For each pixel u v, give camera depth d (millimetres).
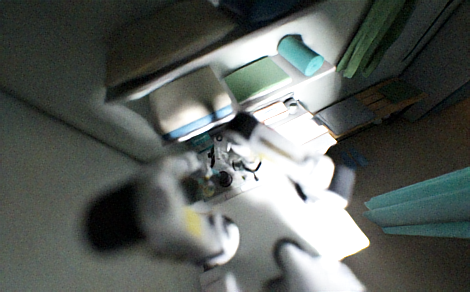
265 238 468
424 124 1754
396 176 1571
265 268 433
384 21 870
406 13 882
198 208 1562
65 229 621
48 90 688
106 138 997
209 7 514
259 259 446
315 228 451
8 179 534
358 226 1447
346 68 1167
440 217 753
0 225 475
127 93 518
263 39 850
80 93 742
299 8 518
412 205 827
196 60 513
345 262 1348
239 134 365
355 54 1058
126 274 771
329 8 845
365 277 1275
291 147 376
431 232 853
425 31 1279
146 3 583
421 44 1401
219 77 939
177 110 705
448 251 1237
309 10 515
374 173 1631
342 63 1144
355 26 997
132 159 1212
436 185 759
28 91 666
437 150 1598
